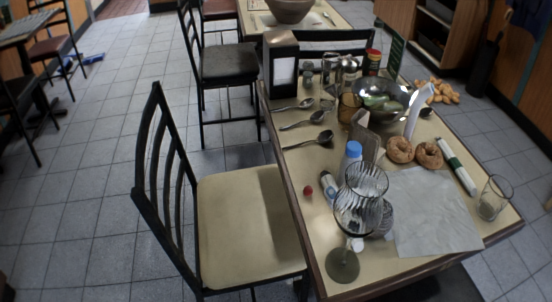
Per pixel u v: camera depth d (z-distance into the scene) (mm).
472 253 591
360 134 681
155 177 722
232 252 881
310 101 947
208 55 1841
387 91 959
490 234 609
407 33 3136
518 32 2138
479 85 2494
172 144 917
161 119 857
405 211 657
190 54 1548
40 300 1099
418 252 580
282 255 883
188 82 2539
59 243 1339
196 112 2219
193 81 2553
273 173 1127
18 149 1838
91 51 3065
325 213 651
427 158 750
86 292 1178
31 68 1853
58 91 2437
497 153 1999
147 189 1659
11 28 1669
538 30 1867
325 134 835
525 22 1948
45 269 1219
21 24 1701
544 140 2007
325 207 663
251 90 2228
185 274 740
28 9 2029
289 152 790
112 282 1235
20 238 1315
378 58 1011
